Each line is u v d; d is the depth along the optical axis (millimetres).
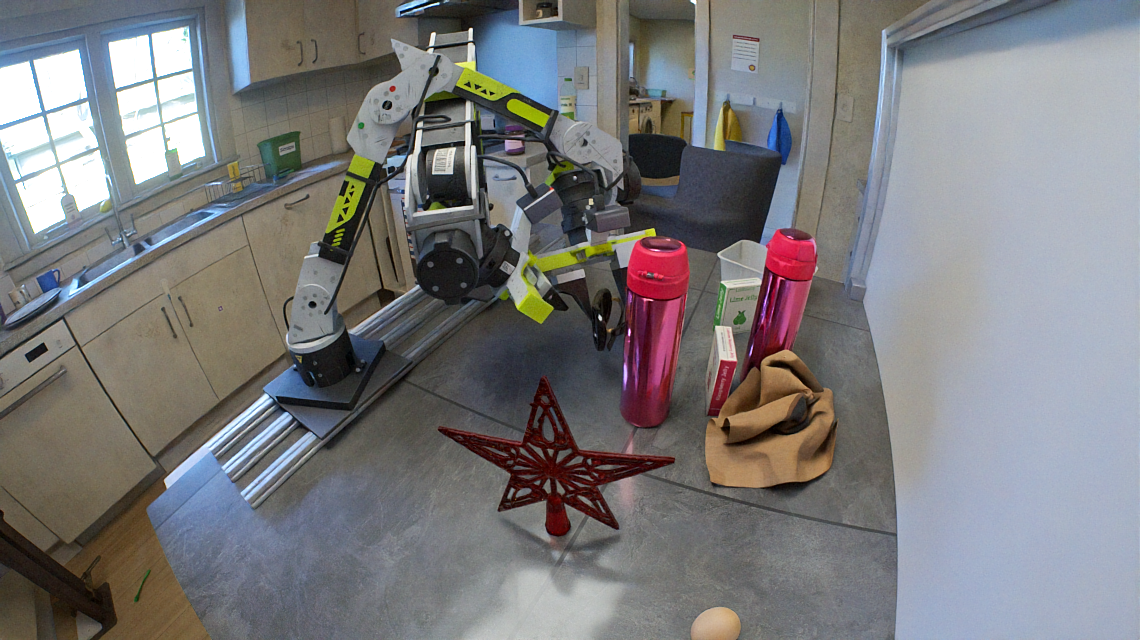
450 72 401
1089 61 101
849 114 1326
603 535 387
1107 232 110
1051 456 140
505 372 610
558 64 1779
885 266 646
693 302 774
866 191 718
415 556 355
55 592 393
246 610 257
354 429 501
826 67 1268
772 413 432
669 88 6494
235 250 1356
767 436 448
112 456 850
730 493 422
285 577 303
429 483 437
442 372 608
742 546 362
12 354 478
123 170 1033
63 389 663
